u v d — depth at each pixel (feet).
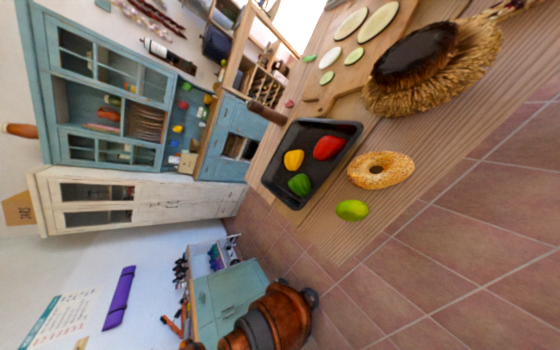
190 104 5.412
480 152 2.198
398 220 2.814
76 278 4.485
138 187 4.839
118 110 4.545
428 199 2.545
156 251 6.141
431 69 0.558
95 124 4.197
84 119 4.294
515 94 0.595
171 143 5.372
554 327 1.633
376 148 0.962
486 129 0.637
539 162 1.839
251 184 2.215
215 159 5.887
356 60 1.091
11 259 4.448
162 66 3.968
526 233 1.834
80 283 4.400
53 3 3.149
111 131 4.324
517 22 0.618
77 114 4.172
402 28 0.903
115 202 4.742
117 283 4.544
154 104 4.343
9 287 3.880
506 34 0.635
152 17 3.839
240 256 7.232
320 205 1.226
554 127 1.801
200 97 5.499
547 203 1.763
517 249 1.863
